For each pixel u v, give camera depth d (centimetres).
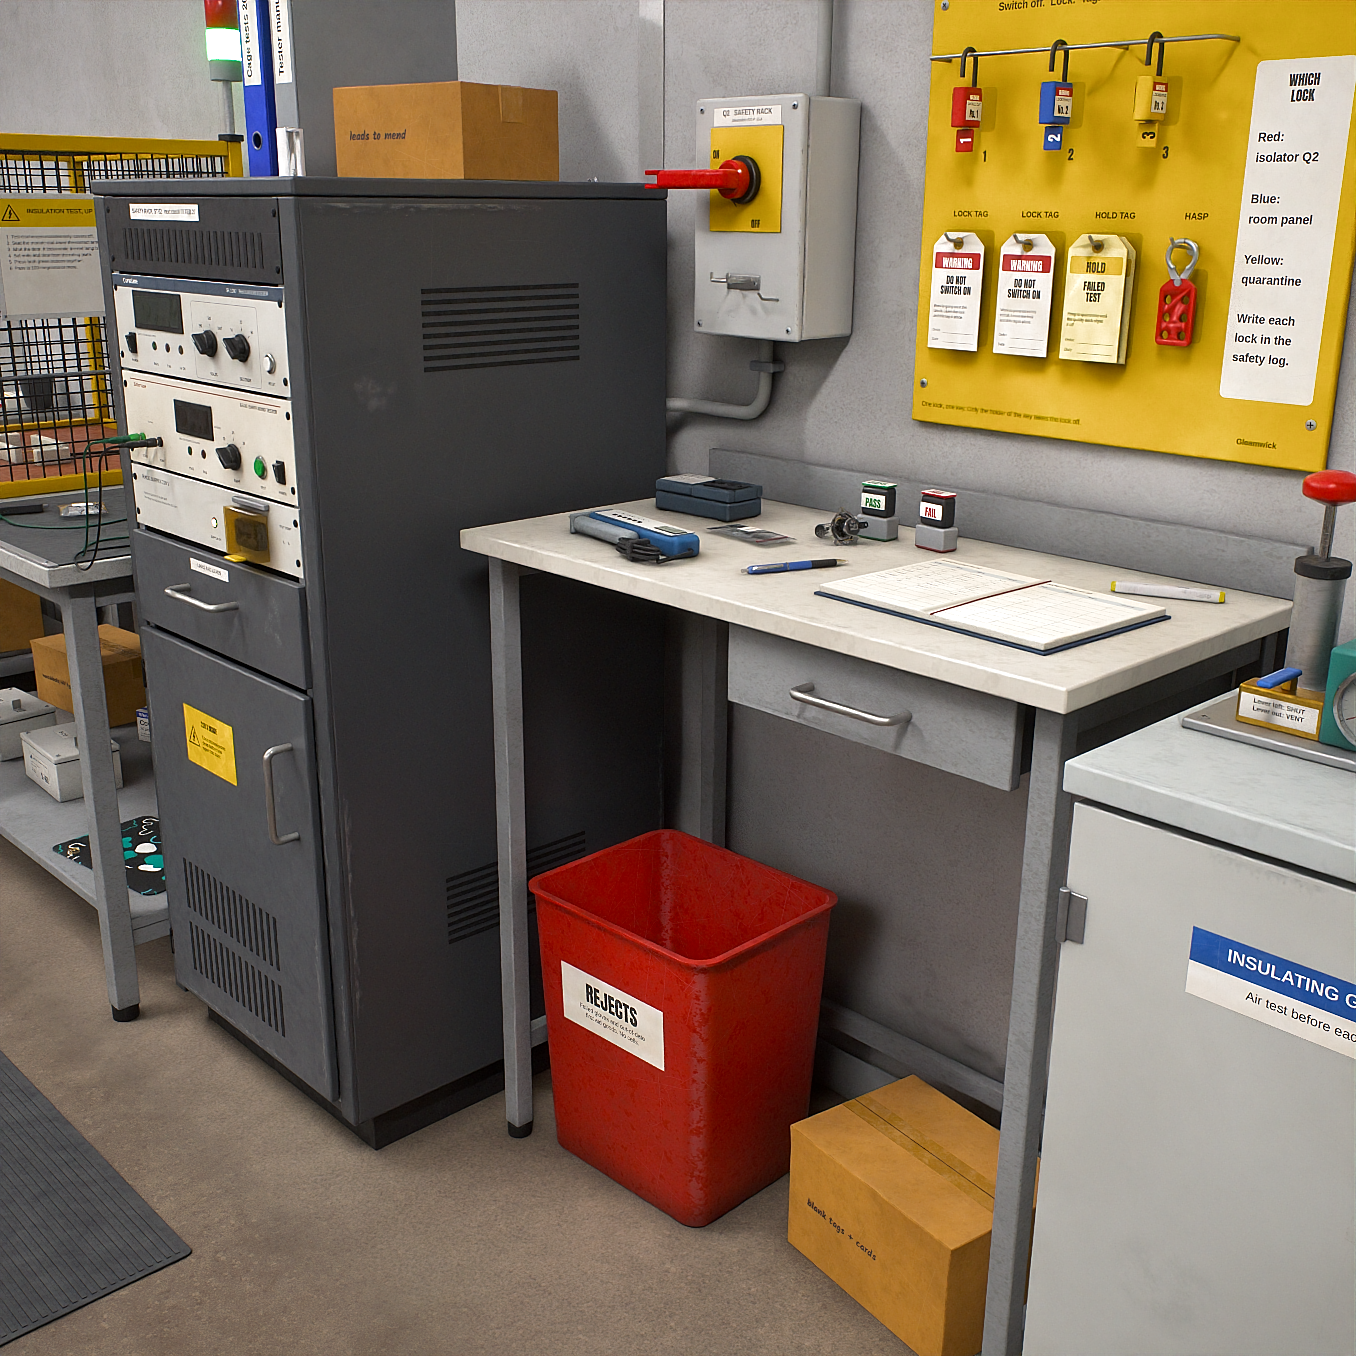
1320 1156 118.5
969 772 146.6
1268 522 167.0
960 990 214.1
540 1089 236.8
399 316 189.7
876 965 225.2
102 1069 241.3
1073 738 140.7
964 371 190.5
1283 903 116.4
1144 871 124.9
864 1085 231.4
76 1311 188.8
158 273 204.9
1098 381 177.1
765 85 206.2
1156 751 130.4
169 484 215.8
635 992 199.3
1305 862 114.0
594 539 192.2
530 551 187.1
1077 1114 135.2
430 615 203.5
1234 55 157.9
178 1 316.3
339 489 189.4
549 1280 194.8
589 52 229.9
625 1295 192.2
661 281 218.4
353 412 188.3
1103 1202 135.1
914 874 216.0
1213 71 159.8
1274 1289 124.0
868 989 227.5
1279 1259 123.1
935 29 183.4
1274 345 161.1
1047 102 167.9
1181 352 168.9
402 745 205.2
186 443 209.3
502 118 199.2
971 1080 209.9
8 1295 190.8
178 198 196.5
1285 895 116.1
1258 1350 126.3
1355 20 148.6
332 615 192.9
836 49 196.4
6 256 268.8
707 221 203.2
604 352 214.0
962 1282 177.1
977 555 185.0
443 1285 193.8
